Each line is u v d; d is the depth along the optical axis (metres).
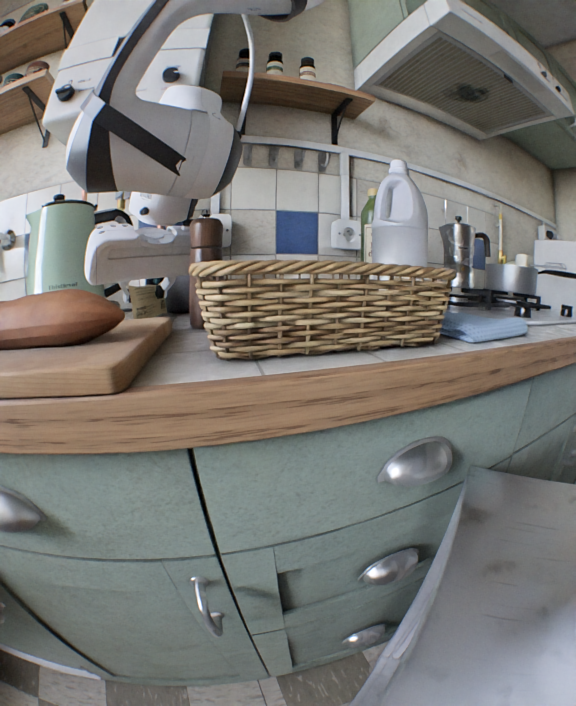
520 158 0.977
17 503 0.147
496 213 0.984
